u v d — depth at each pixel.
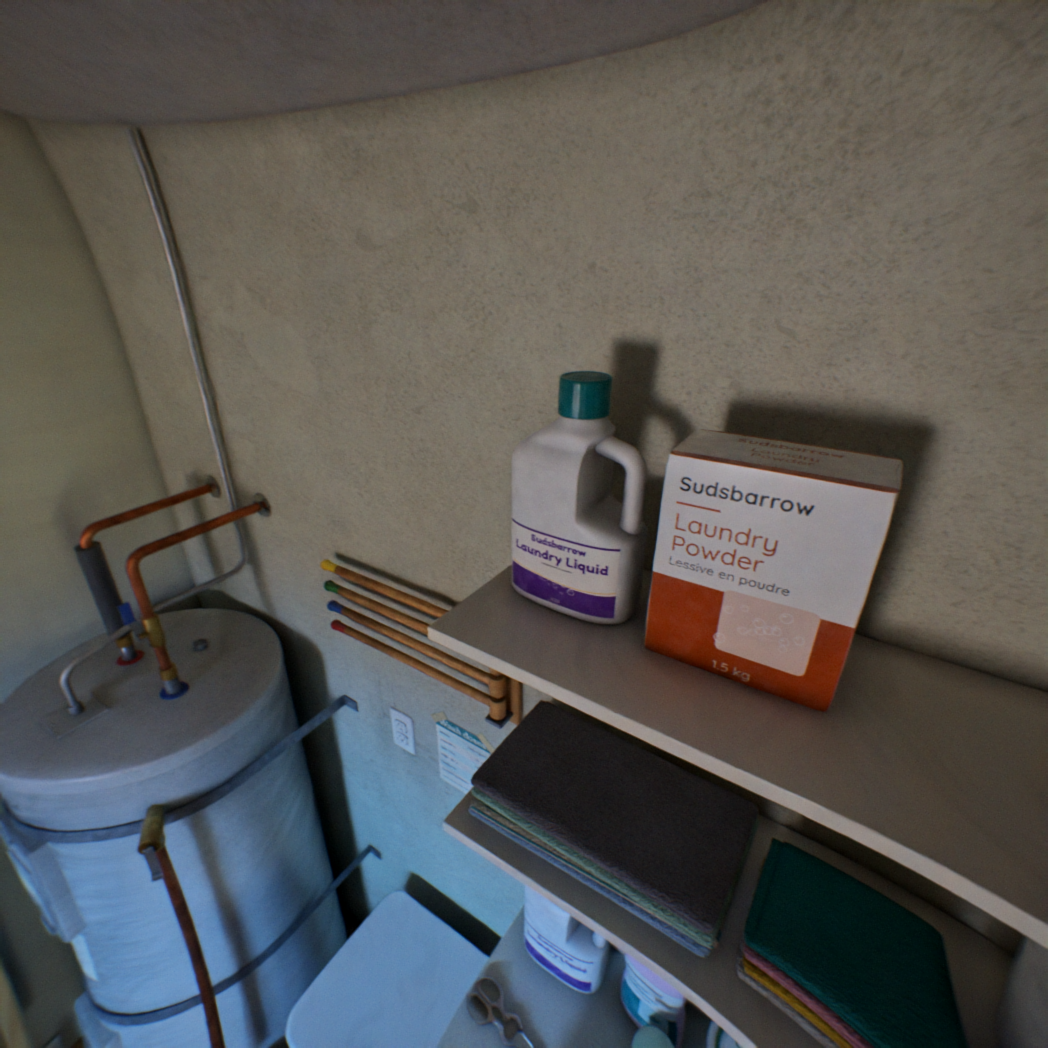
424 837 1.537
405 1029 1.322
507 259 0.761
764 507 0.524
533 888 0.787
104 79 0.831
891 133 0.515
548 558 0.695
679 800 0.814
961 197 0.507
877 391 0.583
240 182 0.992
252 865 1.391
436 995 1.371
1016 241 0.501
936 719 0.565
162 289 1.255
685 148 0.598
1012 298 0.511
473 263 0.792
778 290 0.598
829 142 0.535
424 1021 1.332
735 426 0.675
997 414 0.540
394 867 1.725
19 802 1.164
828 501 0.493
